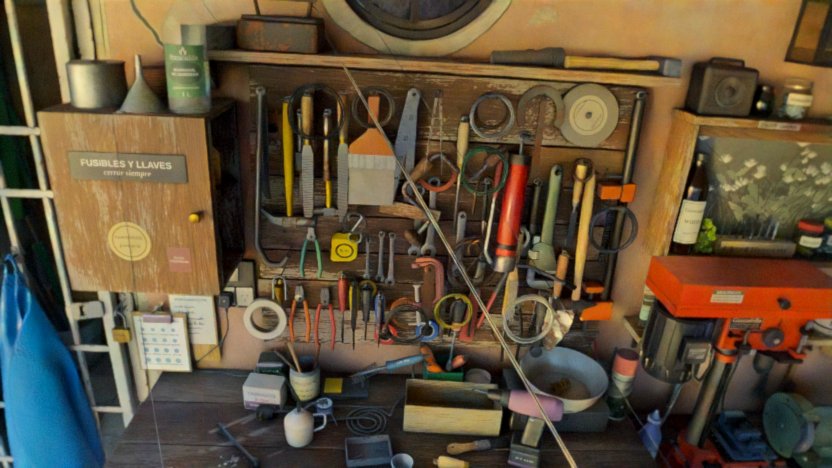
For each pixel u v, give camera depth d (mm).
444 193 1368
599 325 1583
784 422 1480
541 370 1532
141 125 1066
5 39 2293
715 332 1244
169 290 1211
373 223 1390
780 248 1424
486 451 1340
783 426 1482
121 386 1541
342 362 1591
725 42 1285
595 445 1378
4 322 1374
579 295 1408
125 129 1068
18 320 1396
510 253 1332
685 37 1277
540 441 1289
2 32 2281
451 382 1455
